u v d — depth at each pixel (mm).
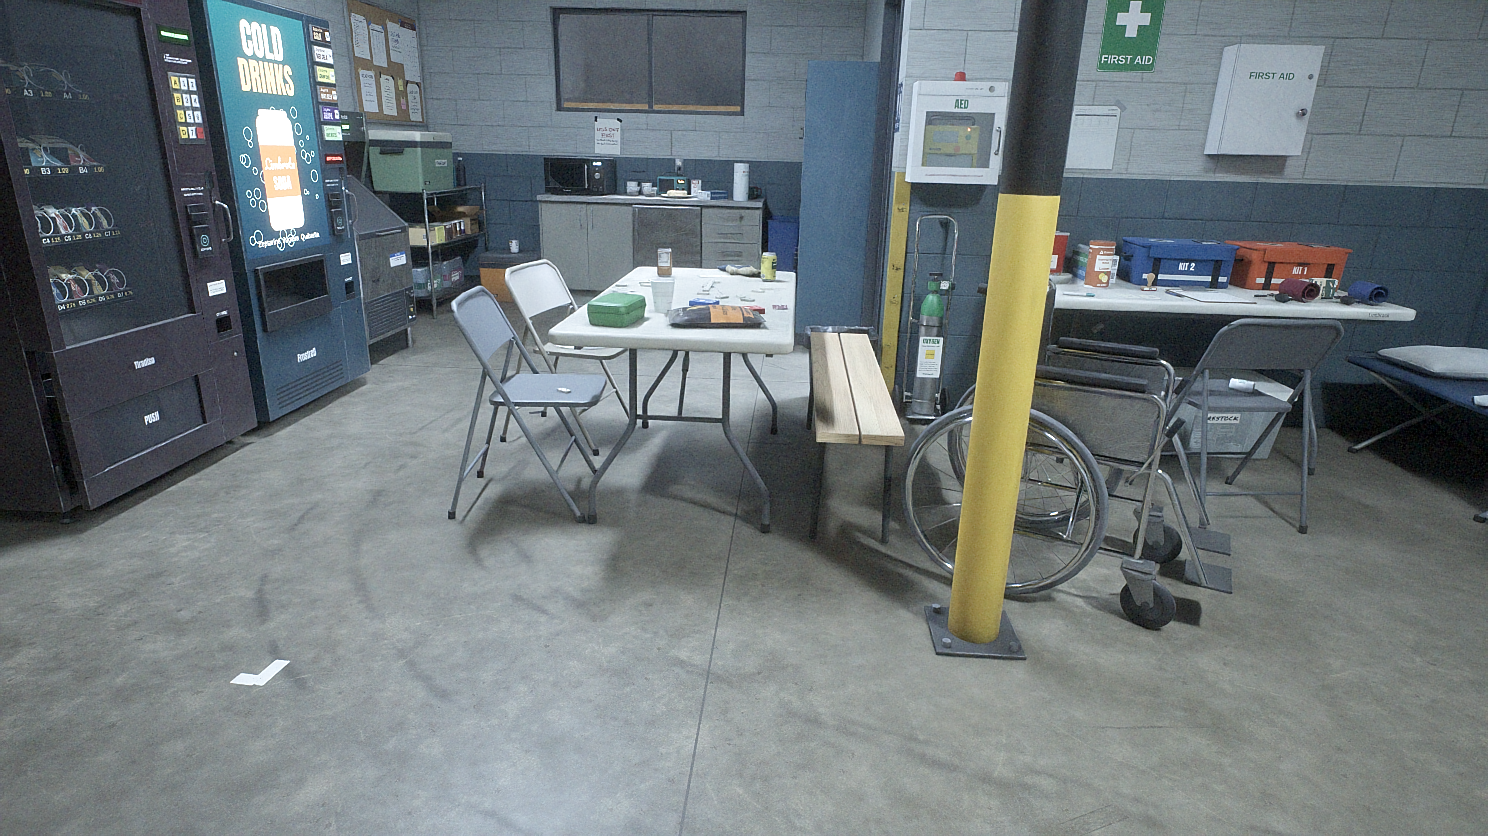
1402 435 4158
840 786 1757
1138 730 1954
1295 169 3880
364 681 2056
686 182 6879
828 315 5681
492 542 2789
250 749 1817
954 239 3965
